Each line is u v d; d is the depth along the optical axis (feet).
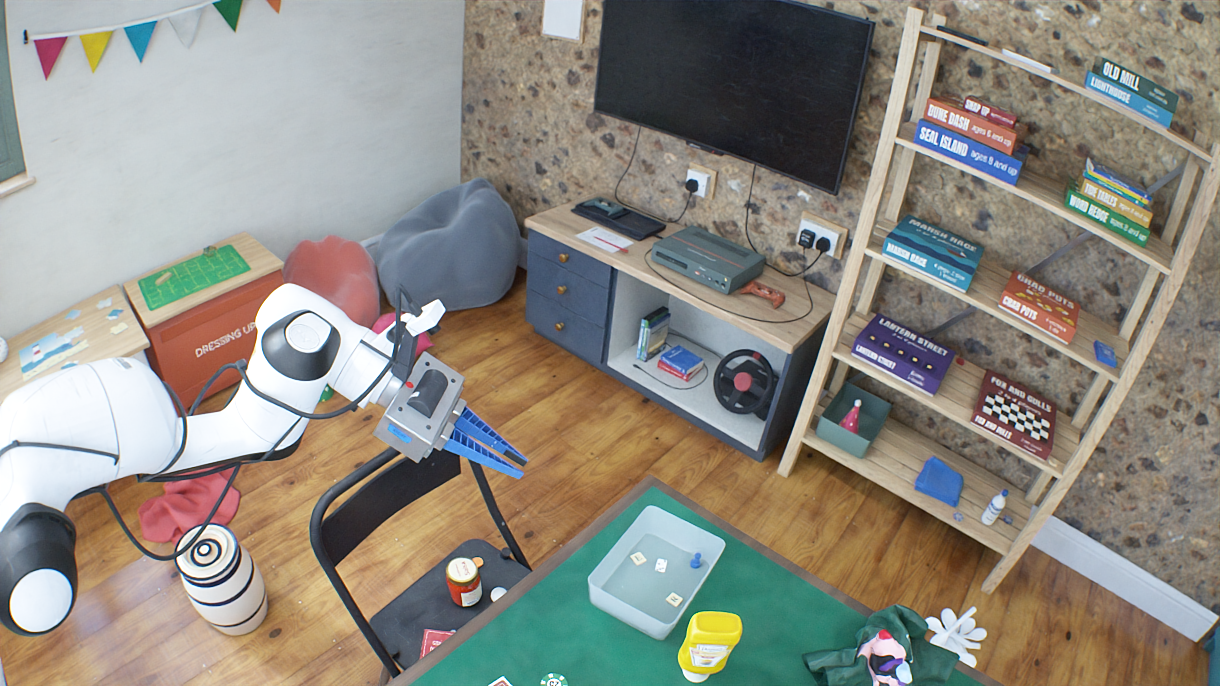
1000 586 6.269
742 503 7.171
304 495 6.581
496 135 10.211
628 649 3.059
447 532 6.466
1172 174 4.220
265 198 8.438
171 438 1.679
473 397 8.202
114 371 1.511
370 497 3.797
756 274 7.502
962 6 5.113
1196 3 3.346
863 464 6.865
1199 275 4.442
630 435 7.920
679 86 7.212
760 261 7.425
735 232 8.163
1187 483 5.136
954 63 5.466
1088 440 4.846
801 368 7.208
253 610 4.991
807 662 3.030
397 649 3.824
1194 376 4.784
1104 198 4.201
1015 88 5.152
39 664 4.066
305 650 5.105
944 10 5.244
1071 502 6.346
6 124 4.983
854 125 6.133
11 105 4.929
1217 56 3.433
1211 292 4.388
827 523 6.998
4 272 5.439
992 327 6.384
